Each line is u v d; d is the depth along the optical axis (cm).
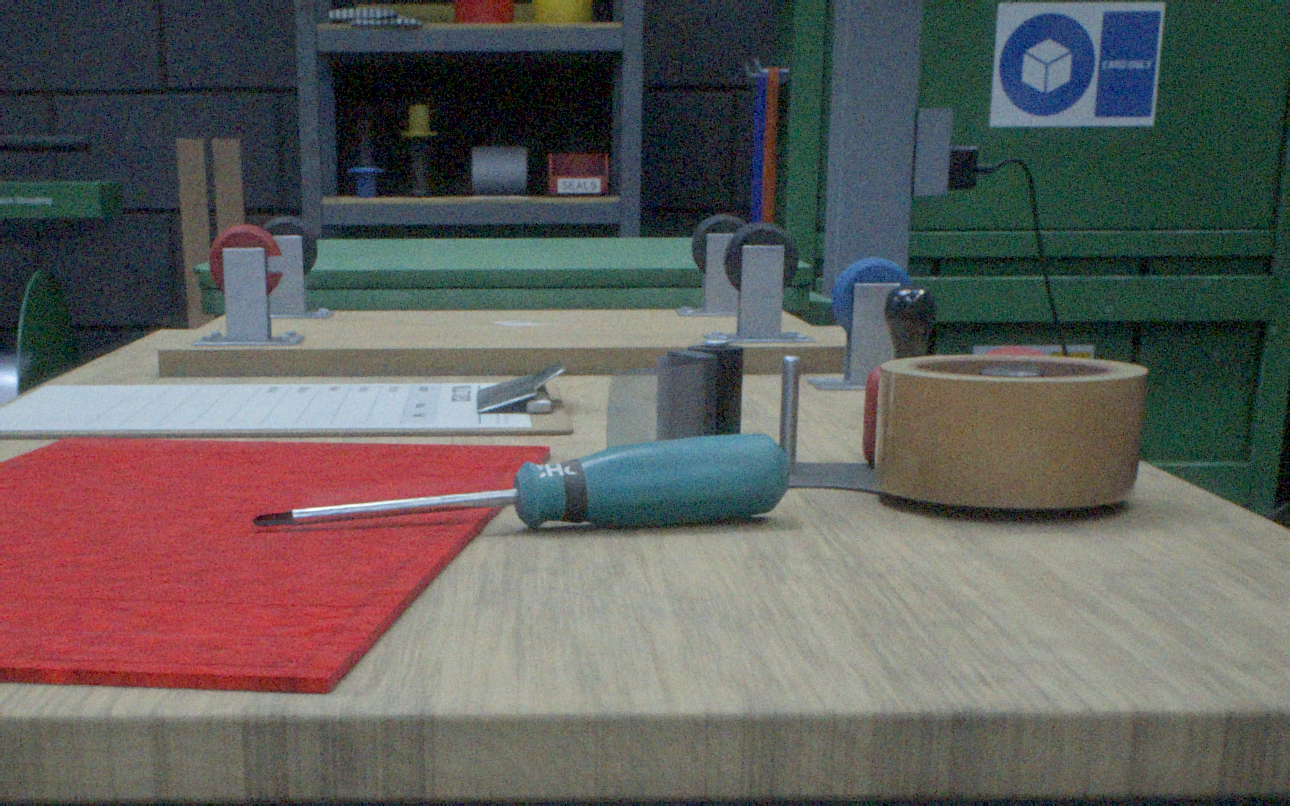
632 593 60.4
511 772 47.9
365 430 96.3
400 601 57.5
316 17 329.4
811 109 295.0
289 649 51.9
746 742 47.6
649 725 47.5
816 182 298.4
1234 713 47.4
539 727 47.5
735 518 73.3
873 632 55.2
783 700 48.2
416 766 47.8
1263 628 55.4
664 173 371.8
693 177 372.1
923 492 73.1
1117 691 48.9
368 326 141.1
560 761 47.8
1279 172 300.2
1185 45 293.8
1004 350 92.3
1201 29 293.1
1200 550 66.7
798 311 167.5
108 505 74.3
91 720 47.5
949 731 47.5
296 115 368.6
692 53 365.0
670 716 47.4
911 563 64.8
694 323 142.3
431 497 69.7
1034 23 292.8
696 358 78.0
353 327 140.3
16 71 366.1
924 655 52.6
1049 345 308.7
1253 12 292.3
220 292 166.5
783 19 335.7
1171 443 313.6
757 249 125.6
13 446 93.5
